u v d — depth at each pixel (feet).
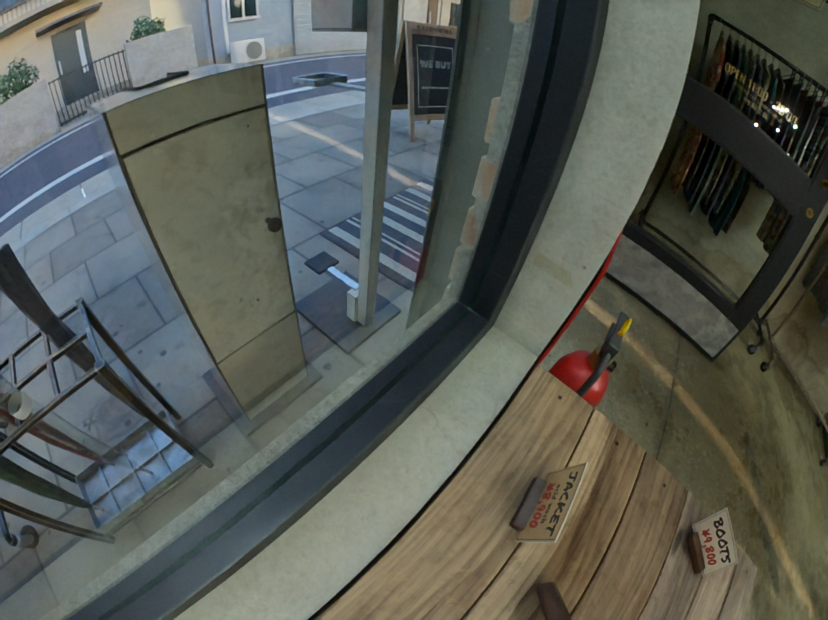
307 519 1.129
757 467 2.133
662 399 2.987
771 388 2.886
